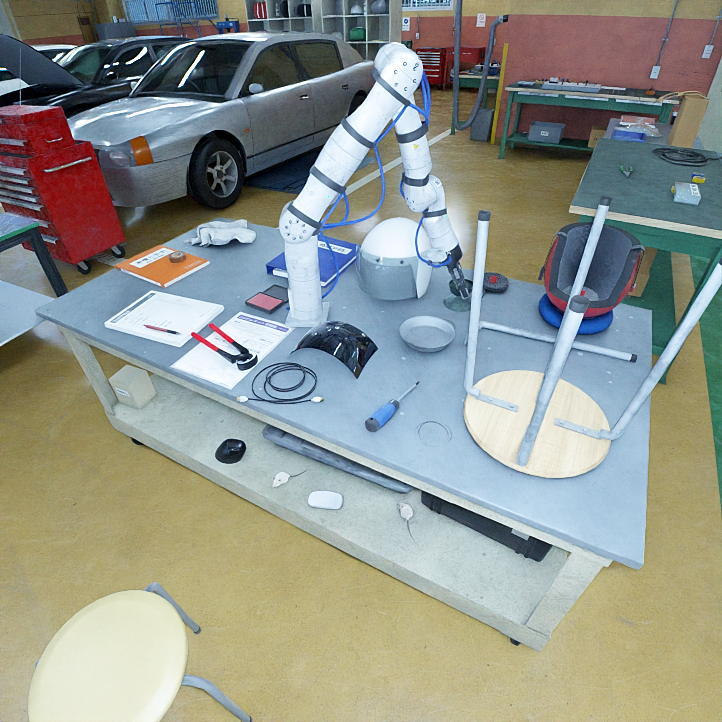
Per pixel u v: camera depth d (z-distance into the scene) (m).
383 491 1.407
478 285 0.831
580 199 1.885
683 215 1.734
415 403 1.022
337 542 1.332
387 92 0.896
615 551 0.729
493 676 1.190
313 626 1.307
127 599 0.955
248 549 1.505
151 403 1.749
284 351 1.189
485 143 6.006
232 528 1.569
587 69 4.964
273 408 1.020
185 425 1.652
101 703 0.798
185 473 1.763
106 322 1.300
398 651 1.248
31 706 0.797
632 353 1.149
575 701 1.134
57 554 1.493
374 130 0.952
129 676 0.835
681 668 1.178
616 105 4.490
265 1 7.467
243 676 1.204
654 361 2.245
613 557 0.733
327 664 1.226
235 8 11.982
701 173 2.136
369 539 1.279
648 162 2.356
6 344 2.502
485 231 0.765
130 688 0.819
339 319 1.305
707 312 2.595
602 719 1.098
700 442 1.817
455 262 1.237
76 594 1.385
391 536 1.285
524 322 1.272
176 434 1.617
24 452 1.859
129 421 1.673
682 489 1.640
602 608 1.319
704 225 1.652
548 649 1.237
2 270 3.283
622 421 0.846
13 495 1.686
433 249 1.226
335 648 1.258
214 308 1.345
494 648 1.246
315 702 1.154
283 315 1.330
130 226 3.891
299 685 1.186
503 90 5.519
